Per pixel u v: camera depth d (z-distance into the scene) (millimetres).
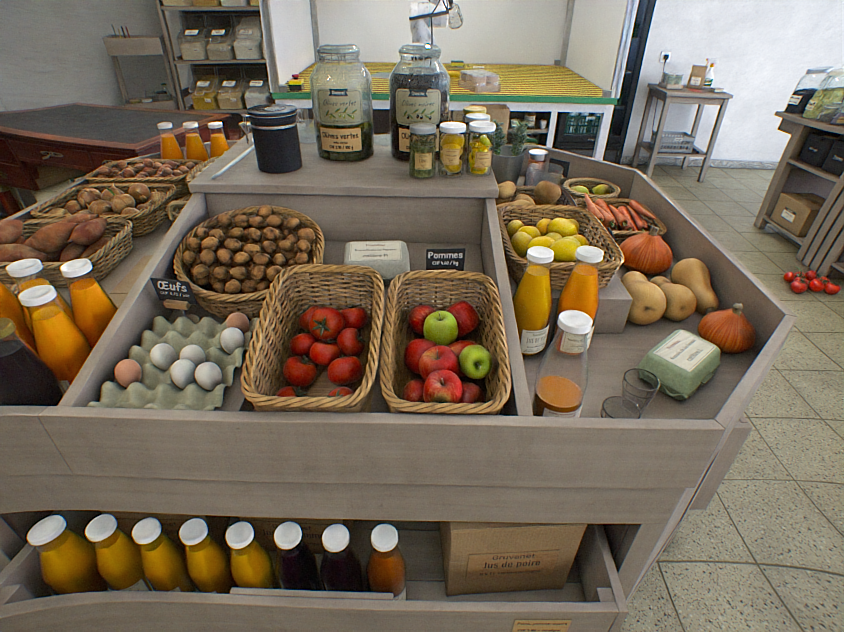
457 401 802
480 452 798
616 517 914
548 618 934
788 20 4024
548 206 1387
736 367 1085
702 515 1587
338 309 1060
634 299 1171
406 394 855
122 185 1617
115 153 2409
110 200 1521
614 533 1044
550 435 773
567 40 3604
